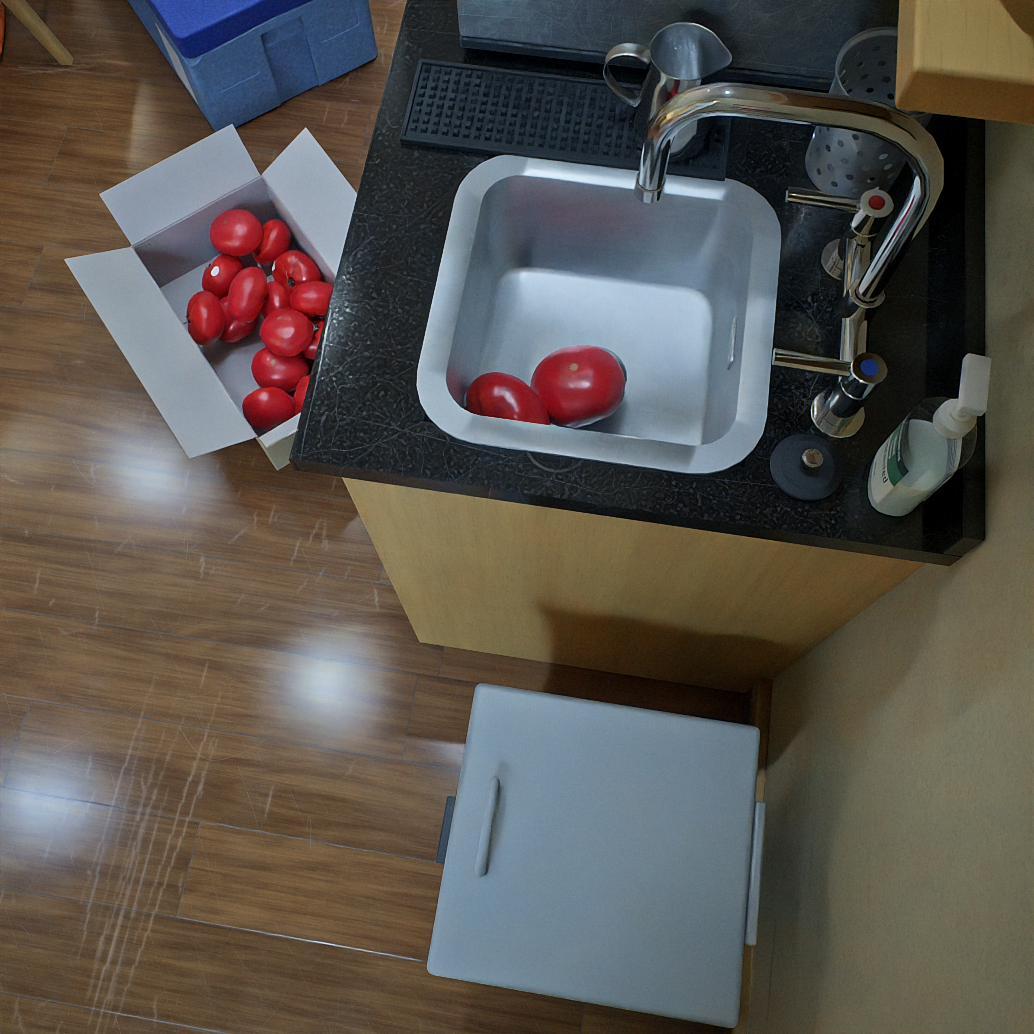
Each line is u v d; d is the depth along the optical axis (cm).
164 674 179.6
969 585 89.4
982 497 88.4
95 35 230.7
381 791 172.2
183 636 181.9
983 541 87.8
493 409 104.6
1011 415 85.8
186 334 184.8
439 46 113.0
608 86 103.1
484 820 111.9
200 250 204.6
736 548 105.4
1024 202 89.8
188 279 207.1
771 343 99.1
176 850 169.2
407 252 103.7
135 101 224.0
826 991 112.6
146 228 192.3
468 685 178.3
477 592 140.3
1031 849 71.5
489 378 105.5
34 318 205.1
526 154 106.8
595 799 115.8
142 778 173.4
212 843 169.6
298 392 186.6
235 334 197.0
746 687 172.3
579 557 117.2
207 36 197.0
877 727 108.5
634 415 114.2
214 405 178.2
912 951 90.1
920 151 73.0
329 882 167.2
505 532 112.8
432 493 104.4
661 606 131.7
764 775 158.0
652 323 118.3
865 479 94.5
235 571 186.1
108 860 168.8
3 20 230.3
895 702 104.0
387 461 95.6
